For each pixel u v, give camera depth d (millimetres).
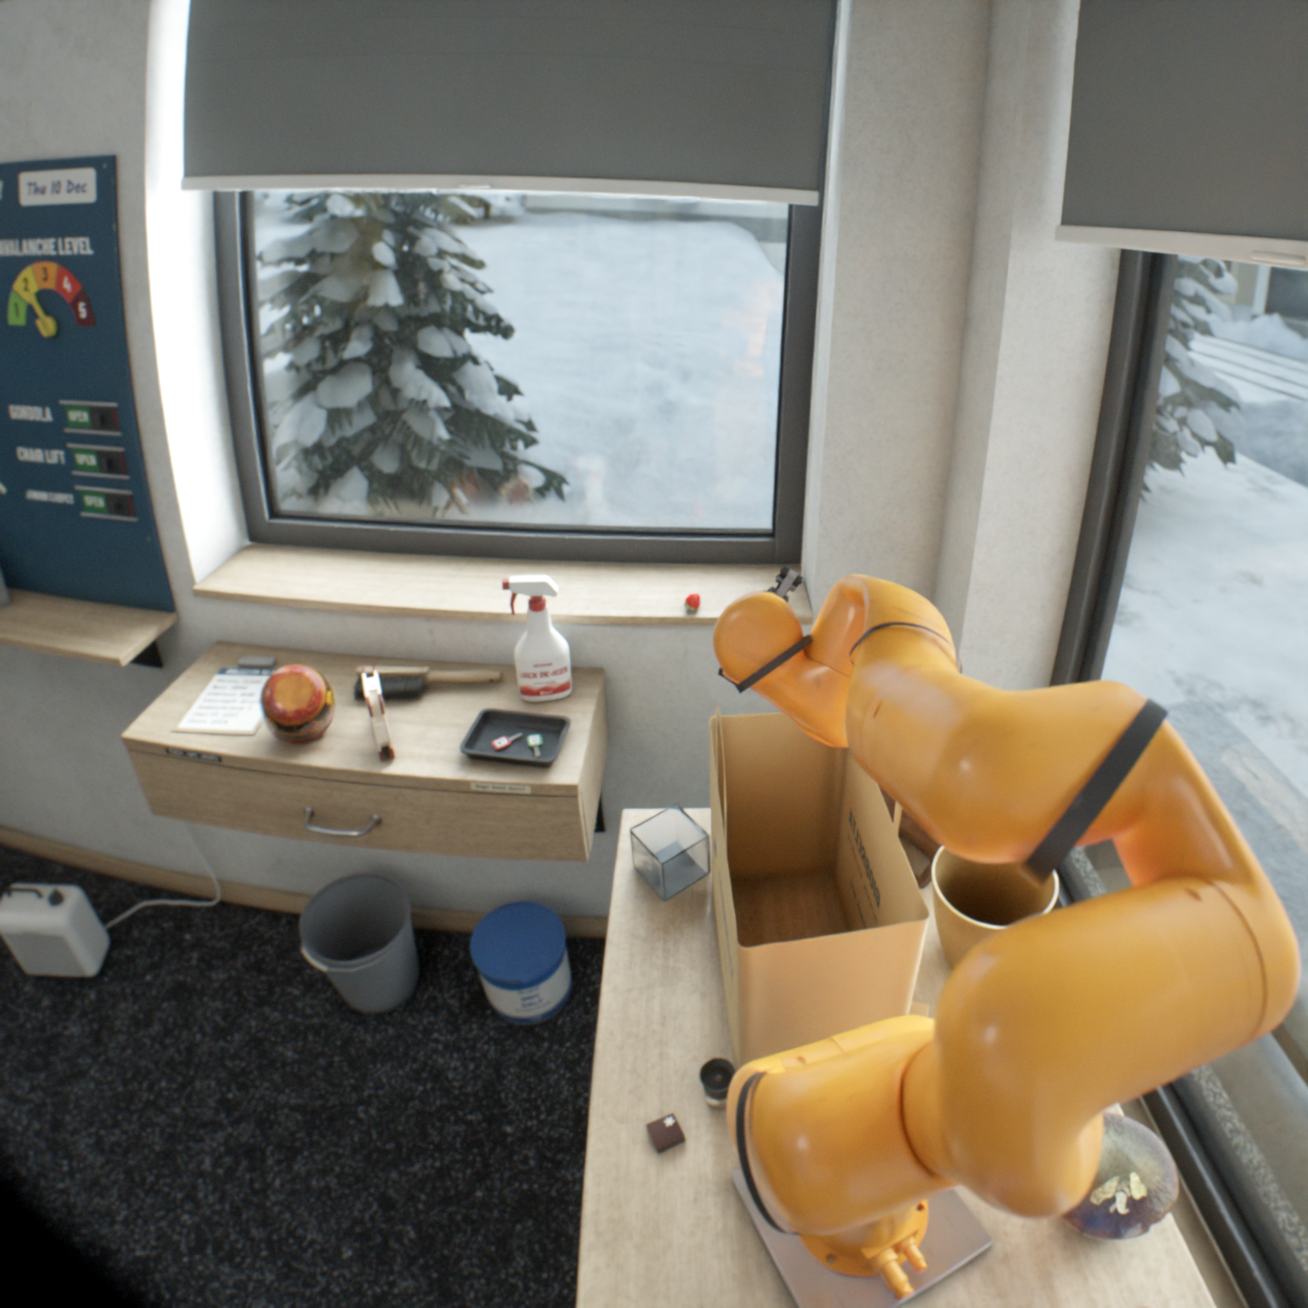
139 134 968
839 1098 295
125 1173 625
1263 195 638
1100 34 944
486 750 1061
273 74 1055
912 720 355
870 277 1262
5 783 1148
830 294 1292
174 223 1080
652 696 1376
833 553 1370
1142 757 318
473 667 1279
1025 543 1231
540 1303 689
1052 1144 184
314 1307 560
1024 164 1080
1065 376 1172
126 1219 546
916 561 1405
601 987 741
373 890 1319
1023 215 1098
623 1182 468
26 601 1041
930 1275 397
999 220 1152
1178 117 773
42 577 1074
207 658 1127
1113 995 214
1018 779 298
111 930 1102
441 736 1077
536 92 1155
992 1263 413
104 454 1054
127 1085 789
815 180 1274
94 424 1039
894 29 1171
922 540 1396
